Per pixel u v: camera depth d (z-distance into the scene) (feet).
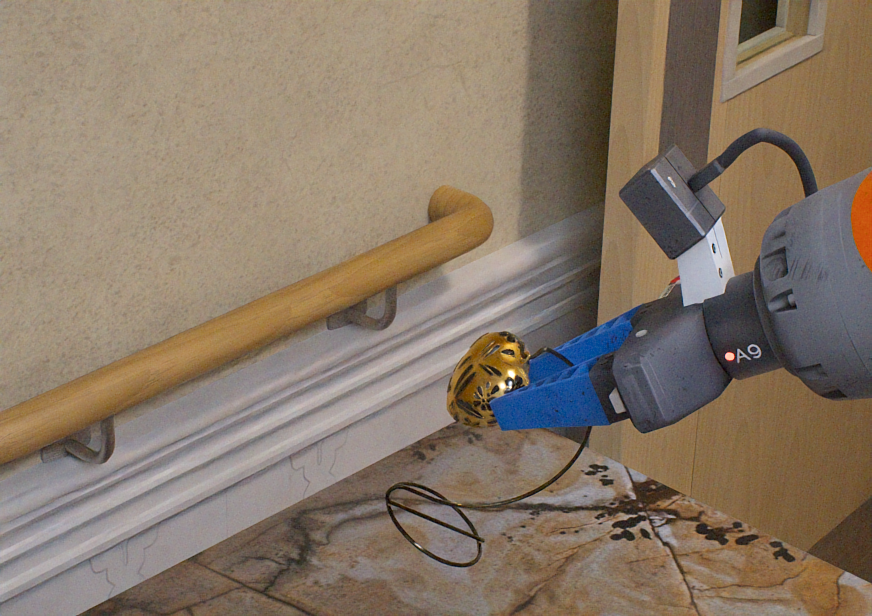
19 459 6.170
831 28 7.931
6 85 5.682
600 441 7.677
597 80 7.709
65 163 5.929
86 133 5.951
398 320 7.144
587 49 7.600
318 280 6.566
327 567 5.477
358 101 6.767
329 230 6.867
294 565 5.482
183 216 6.346
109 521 6.507
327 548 5.555
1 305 5.924
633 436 7.664
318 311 6.529
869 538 9.847
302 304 6.480
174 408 6.538
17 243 5.893
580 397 3.418
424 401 7.544
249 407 6.769
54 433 5.857
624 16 6.961
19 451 5.783
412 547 5.568
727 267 3.415
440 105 7.082
